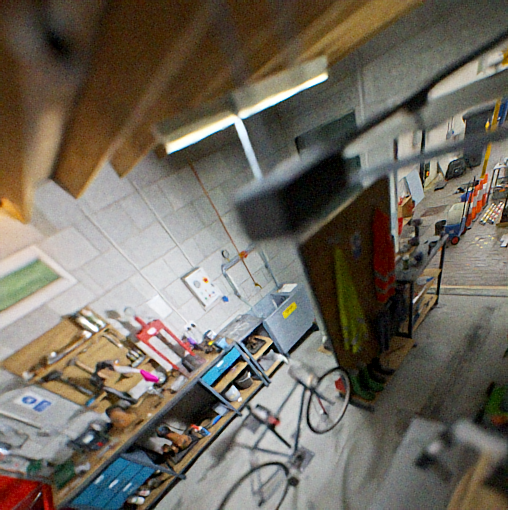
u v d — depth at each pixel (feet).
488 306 9.447
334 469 7.428
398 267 8.156
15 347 5.943
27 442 6.720
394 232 9.688
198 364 8.399
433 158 2.971
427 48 5.827
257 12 2.447
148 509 8.977
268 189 1.717
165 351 8.661
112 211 6.400
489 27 5.163
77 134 3.733
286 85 4.671
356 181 3.667
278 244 2.097
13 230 5.328
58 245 5.897
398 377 8.795
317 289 5.133
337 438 8.079
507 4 4.877
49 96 2.810
